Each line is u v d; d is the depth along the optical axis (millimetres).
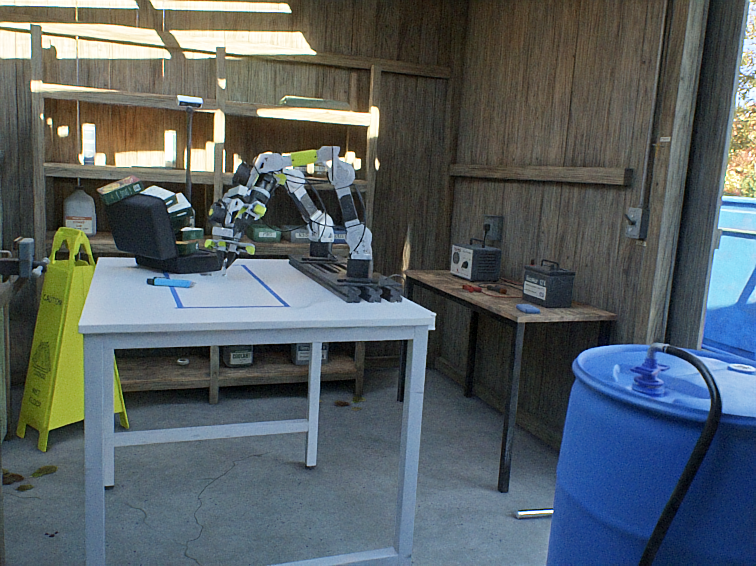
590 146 3060
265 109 3442
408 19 4110
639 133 2766
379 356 4429
